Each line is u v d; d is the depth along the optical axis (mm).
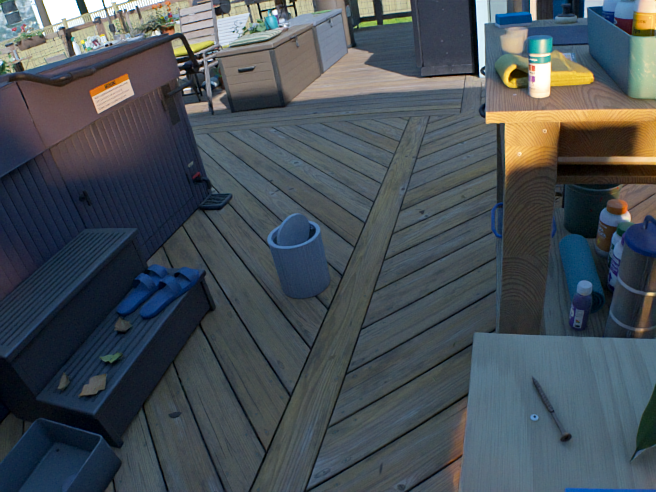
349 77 4759
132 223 2142
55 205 1715
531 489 282
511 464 300
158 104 2279
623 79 685
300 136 3416
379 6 7719
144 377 1461
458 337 1502
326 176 2729
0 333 1297
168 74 2285
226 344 1665
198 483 1204
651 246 885
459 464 1130
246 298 1876
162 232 2356
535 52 691
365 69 4965
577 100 696
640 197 1993
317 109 3938
